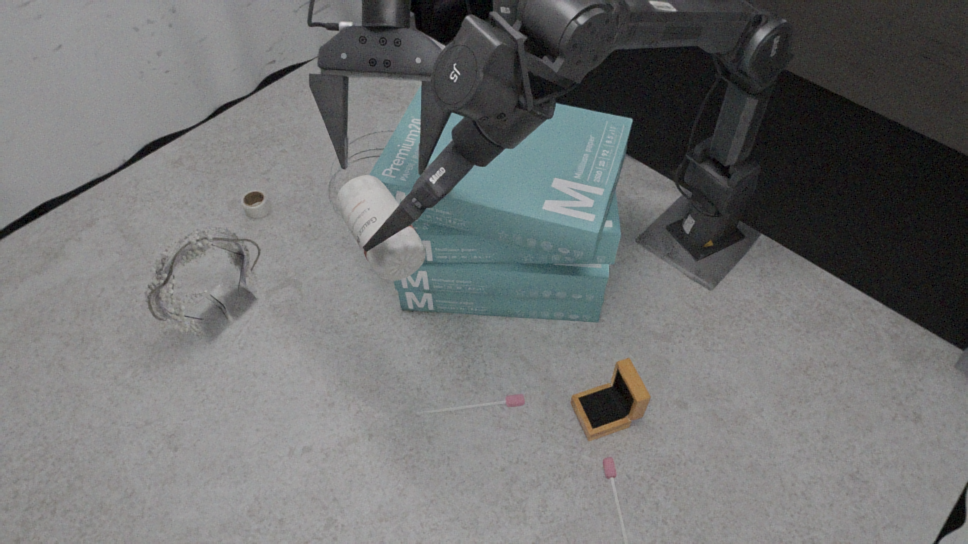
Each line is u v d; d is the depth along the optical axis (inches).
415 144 35.68
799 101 101.85
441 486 35.02
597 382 38.36
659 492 34.82
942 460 35.80
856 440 36.41
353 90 52.64
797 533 33.68
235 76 50.77
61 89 42.25
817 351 39.47
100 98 44.56
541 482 35.12
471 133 25.11
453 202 33.75
